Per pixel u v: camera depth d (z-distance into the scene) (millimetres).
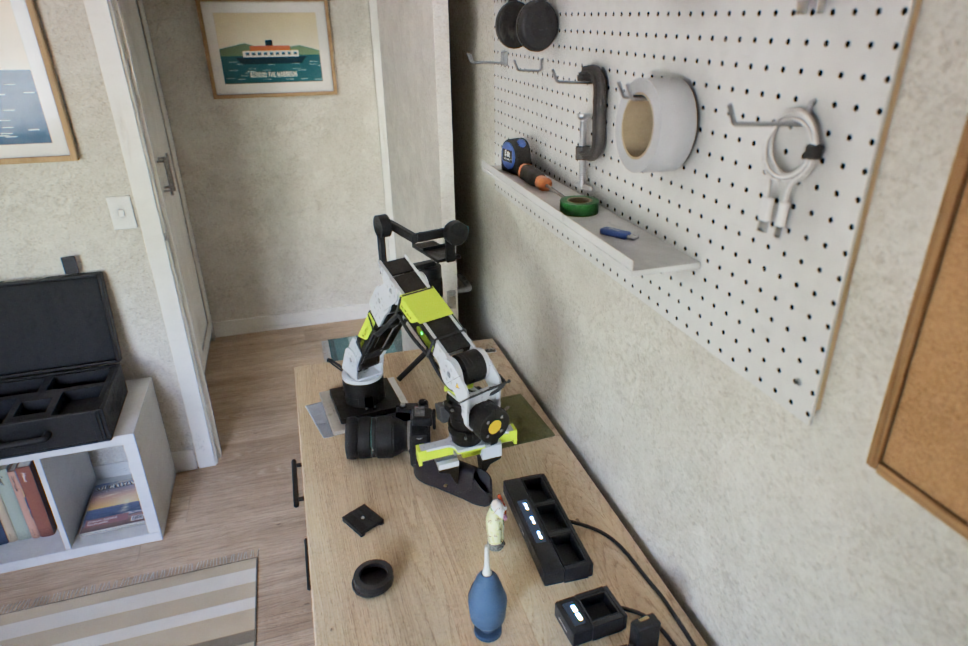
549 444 1423
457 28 1879
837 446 702
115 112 2187
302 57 3443
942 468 572
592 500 1260
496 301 1868
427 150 1794
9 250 2277
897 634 663
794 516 782
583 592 1026
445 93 1613
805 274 678
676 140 805
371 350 1422
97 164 2245
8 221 2241
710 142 799
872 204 620
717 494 929
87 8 2058
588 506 1245
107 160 2249
